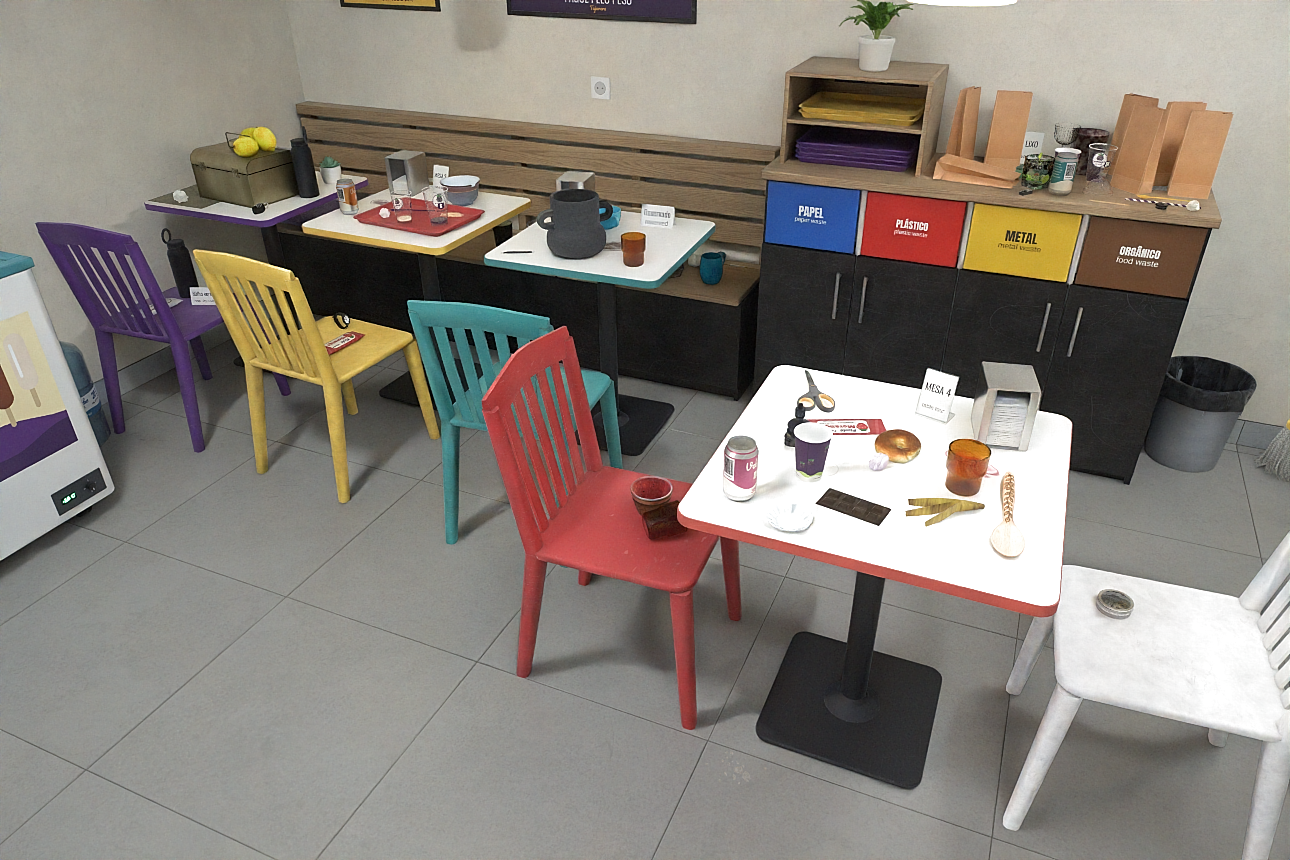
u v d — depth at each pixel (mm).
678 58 3485
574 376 2310
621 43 3547
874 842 1956
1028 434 1903
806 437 1843
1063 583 2029
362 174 4267
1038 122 3093
